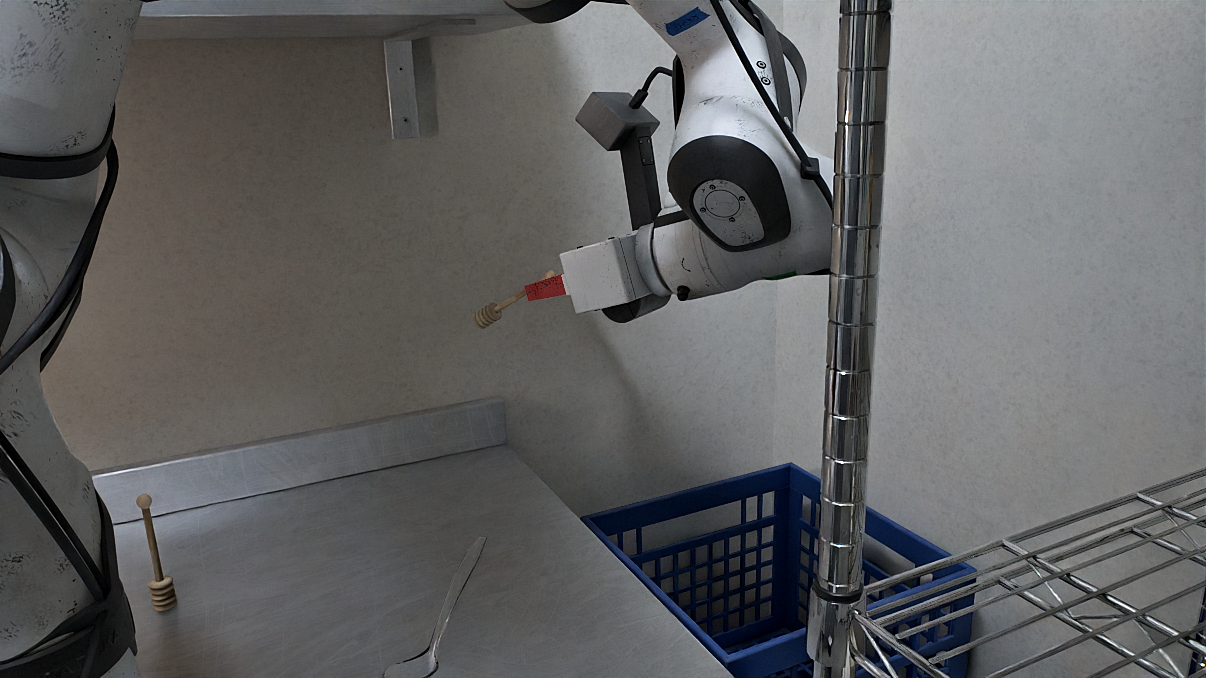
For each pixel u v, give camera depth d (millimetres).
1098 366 825
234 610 773
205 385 962
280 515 946
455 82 1001
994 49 877
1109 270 801
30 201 483
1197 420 747
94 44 439
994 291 922
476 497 974
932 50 948
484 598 781
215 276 939
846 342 455
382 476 1034
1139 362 787
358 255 1000
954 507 1020
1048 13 816
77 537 468
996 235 909
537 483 1003
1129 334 792
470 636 727
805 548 1234
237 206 932
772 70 683
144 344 925
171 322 931
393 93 968
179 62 876
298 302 984
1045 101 834
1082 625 518
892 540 1060
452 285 1058
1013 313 904
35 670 486
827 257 709
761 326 1276
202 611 773
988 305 932
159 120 881
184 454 962
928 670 446
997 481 956
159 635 740
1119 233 786
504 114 1034
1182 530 594
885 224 1053
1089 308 825
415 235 1023
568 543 870
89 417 918
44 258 492
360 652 710
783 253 713
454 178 1027
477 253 1061
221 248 935
